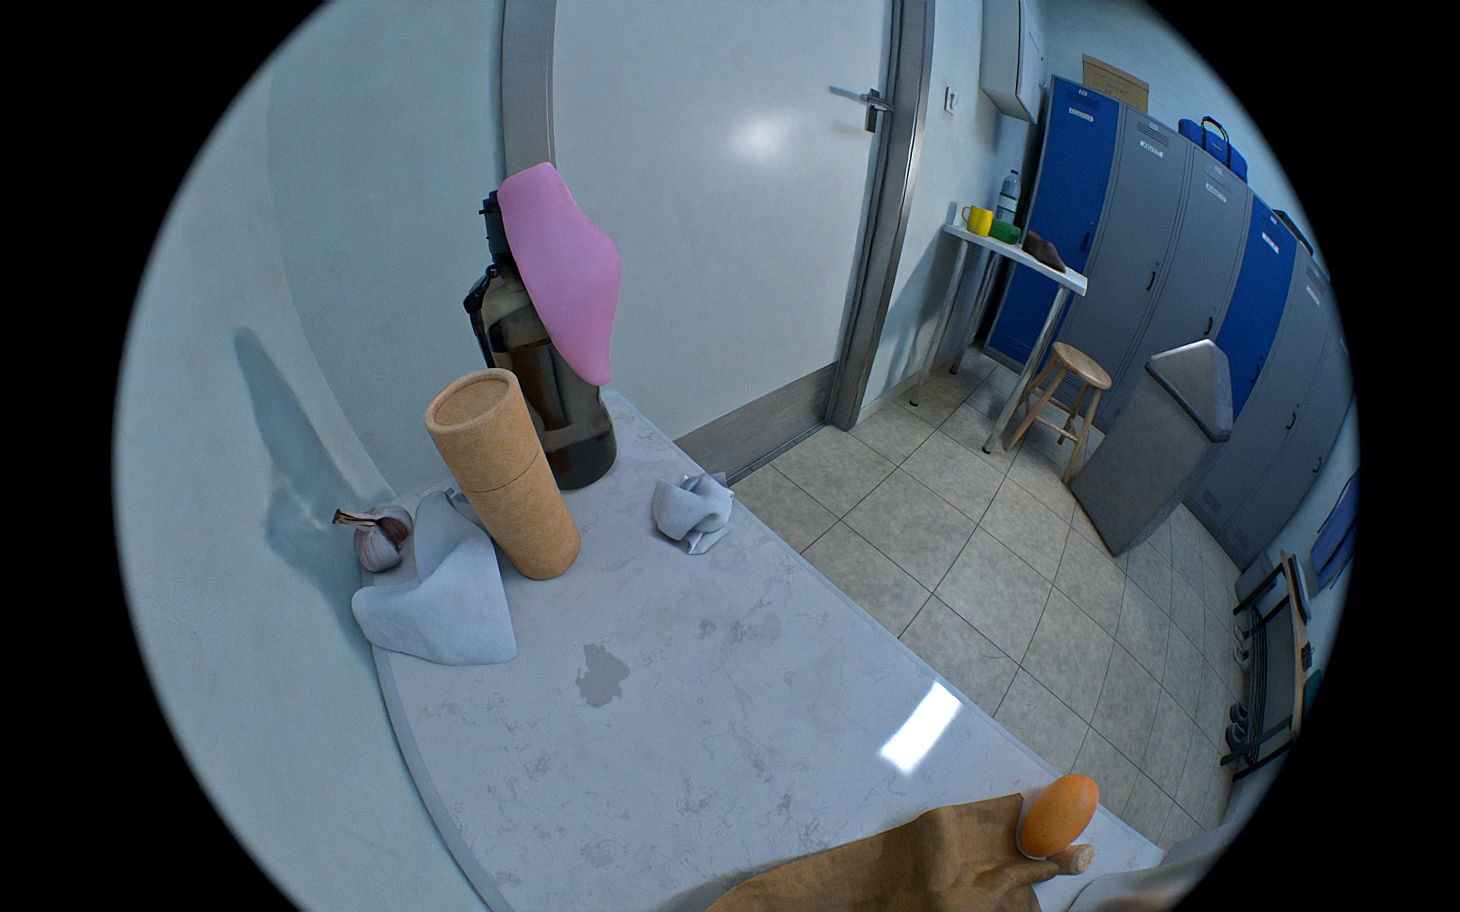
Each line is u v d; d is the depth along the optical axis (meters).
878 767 0.154
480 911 0.065
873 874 0.107
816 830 0.131
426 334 0.328
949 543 1.000
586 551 0.245
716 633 0.212
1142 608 0.772
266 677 0.056
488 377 0.168
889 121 0.630
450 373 0.377
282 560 0.110
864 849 0.119
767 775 0.154
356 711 0.114
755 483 1.136
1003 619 0.821
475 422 0.139
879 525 1.042
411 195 0.223
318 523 0.171
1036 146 1.196
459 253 0.304
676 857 0.119
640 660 0.197
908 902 0.085
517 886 0.088
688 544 0.252
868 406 1.335
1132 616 0.760
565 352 0.196
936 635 0.804
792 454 1.231
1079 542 0.992
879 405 1.412
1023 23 0.315
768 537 0.262
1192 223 0.547
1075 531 1.026
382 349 0.294
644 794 0.143
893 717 0.175
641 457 0.310
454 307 0.337
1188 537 0.970
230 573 0.058
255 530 0.090
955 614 0.842
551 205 0.155
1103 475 0.988
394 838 0.066
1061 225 1.186
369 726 0.116
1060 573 0.910
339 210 0.169
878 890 0.099
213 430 0.061
